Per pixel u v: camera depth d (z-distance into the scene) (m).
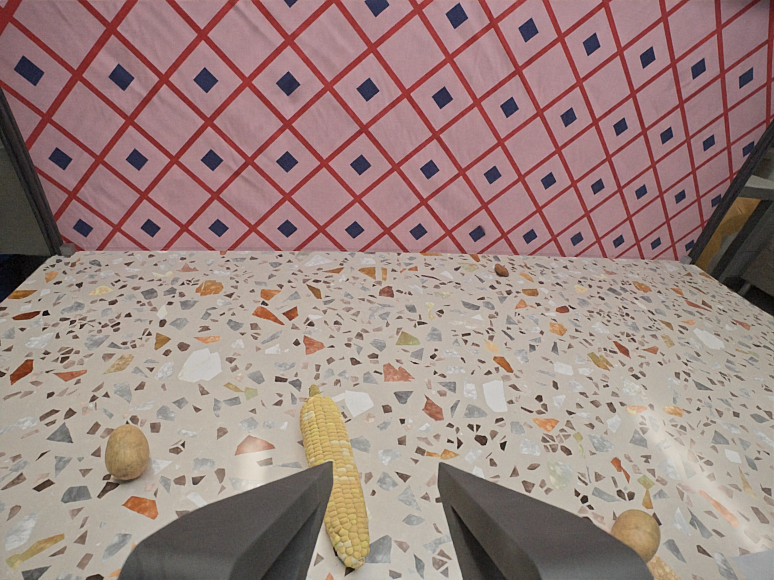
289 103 0.582
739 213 1.743
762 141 0.760
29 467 0.334
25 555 0.279
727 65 0.655
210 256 0.687
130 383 0.434
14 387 0.402
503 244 0.812
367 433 0.427
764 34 0.634
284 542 0.082
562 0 0.552
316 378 0.485
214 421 0.412
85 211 0.613
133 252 0.668
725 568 0.334
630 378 0.547
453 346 0.566
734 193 0.817
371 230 0.740
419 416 0.455
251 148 0.611
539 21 0.566
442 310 0.636
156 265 0.644
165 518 0.318
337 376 0.493
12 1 0.444
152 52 0.502
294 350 0.521
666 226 0.864
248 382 0.465
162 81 0.526
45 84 0.498
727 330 0.690
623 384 0.535
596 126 0.687
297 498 0.092
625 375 0.552
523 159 0.705
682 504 0.383
